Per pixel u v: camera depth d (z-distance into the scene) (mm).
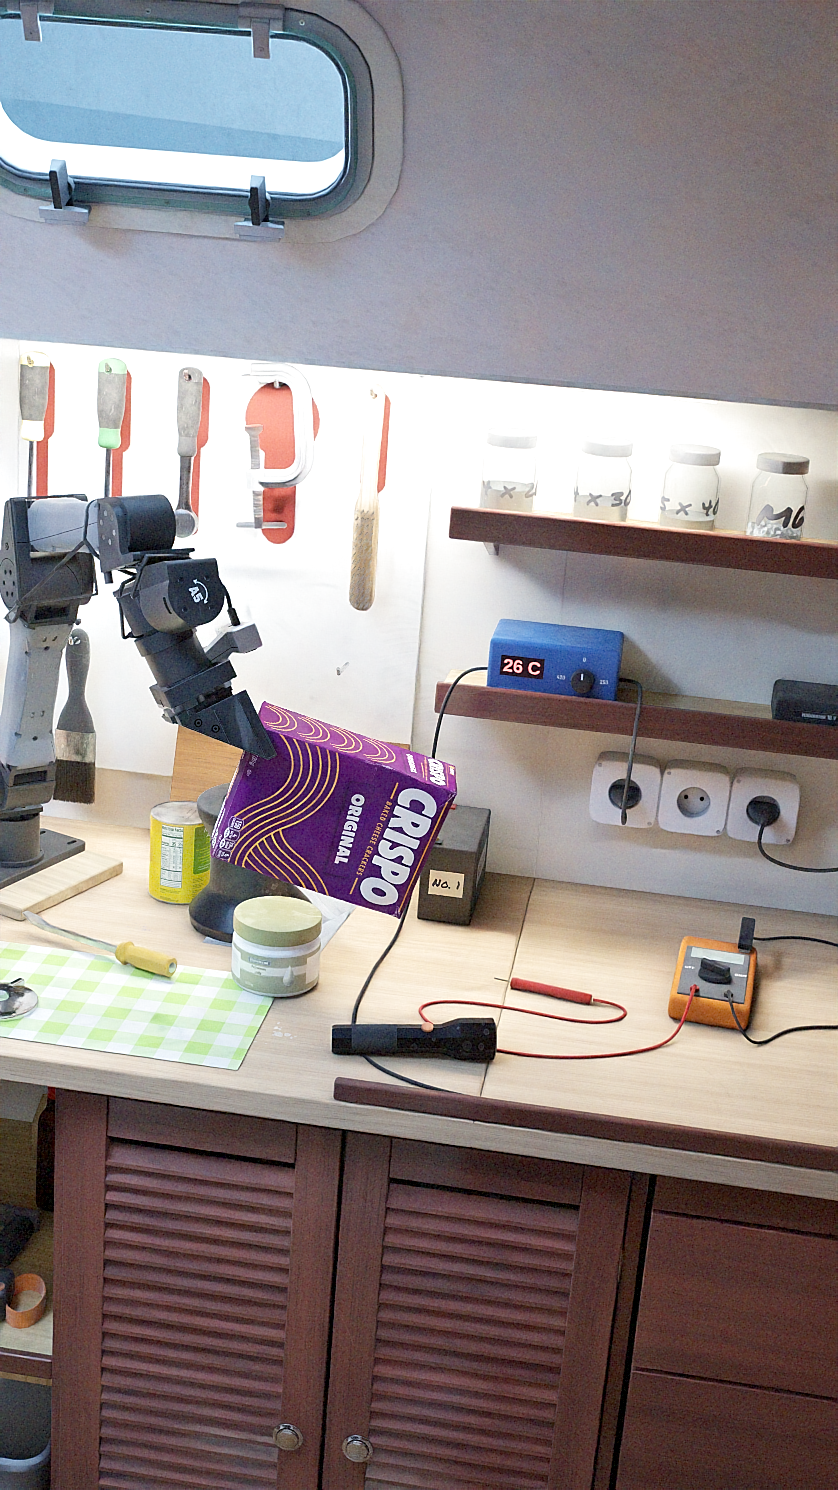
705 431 2154
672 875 2329
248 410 2213
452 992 2034
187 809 2214
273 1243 1885
